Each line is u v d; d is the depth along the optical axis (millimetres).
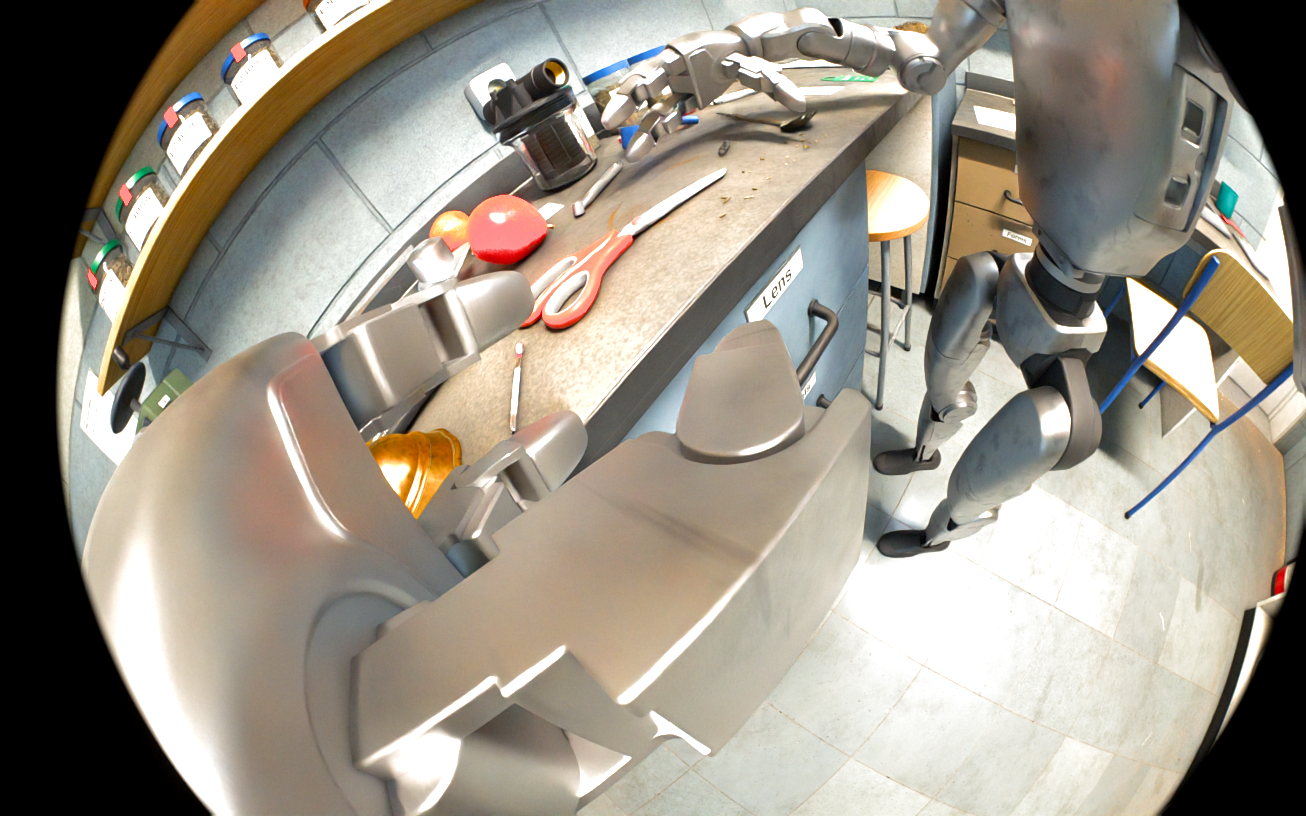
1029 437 254
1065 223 156
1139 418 558
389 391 59
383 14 157
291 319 353
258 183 207
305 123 226
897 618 695
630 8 506
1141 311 373
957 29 158
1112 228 108
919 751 460
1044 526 626
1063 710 309
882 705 580
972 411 568
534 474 113
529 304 112
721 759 620
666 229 247
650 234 251
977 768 349
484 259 292
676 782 601
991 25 130
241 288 251
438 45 320
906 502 848
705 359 55
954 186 694
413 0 175
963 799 304
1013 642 513
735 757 614
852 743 546
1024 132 161
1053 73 84
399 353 63
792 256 292
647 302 203
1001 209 621
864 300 508
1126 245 106
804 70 515
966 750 401
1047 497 658
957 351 449
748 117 368
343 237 382
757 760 594
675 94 285
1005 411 299
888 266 660
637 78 234
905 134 670
